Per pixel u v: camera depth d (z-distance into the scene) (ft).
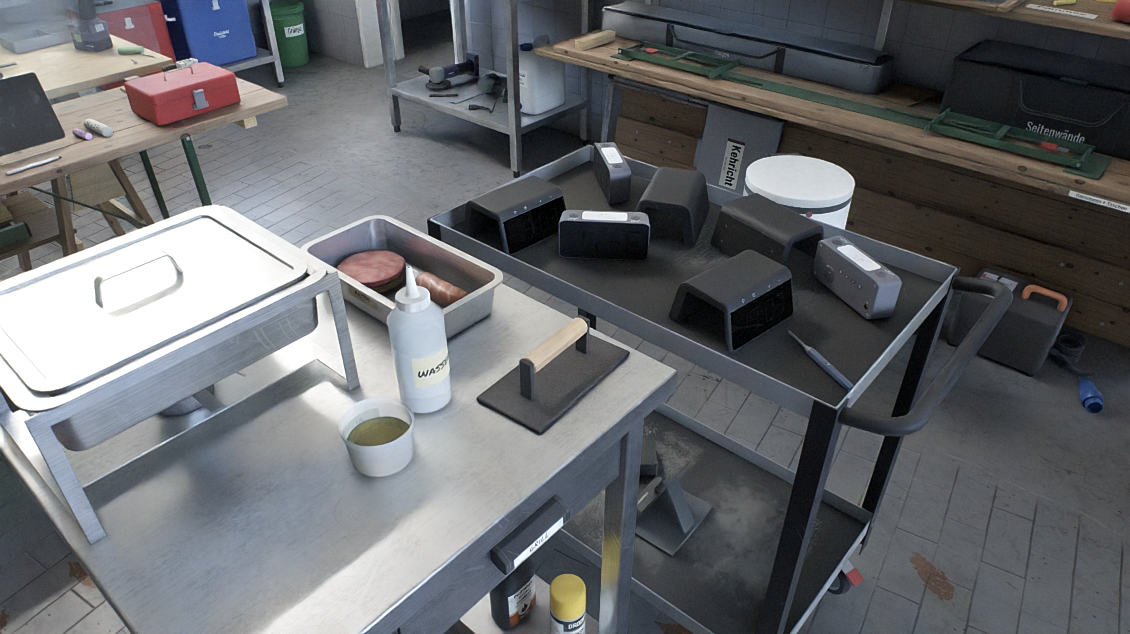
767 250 4.390
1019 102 7.523
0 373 2.611
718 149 10.589
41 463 3.019
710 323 4.067
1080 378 7.712
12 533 6.303
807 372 3.729
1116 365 8.045
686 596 5.057
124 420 2.747
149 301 2.964
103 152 6.423
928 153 7.585
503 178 11.868
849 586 5.646
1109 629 5.530
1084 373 7.883
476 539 2.812
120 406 2.710
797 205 6.953
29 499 6.608
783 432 7.263
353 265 4.200
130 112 7.195
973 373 7.956
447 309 3.632
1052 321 7.587
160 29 13.447
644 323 3.915
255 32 16.898
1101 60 7.844
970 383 7.825
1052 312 7.715
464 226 4.820
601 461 3.572
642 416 3.487
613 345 3.713
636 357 3.673
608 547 4.239
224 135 13.405
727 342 3.822
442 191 11.510
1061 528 6.295
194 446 3.195
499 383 3.486
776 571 4.049
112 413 2.698
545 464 3.106
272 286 3.022
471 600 3.152
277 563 2.716
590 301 4.118
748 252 4.143
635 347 8.357
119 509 2.916
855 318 4.097
